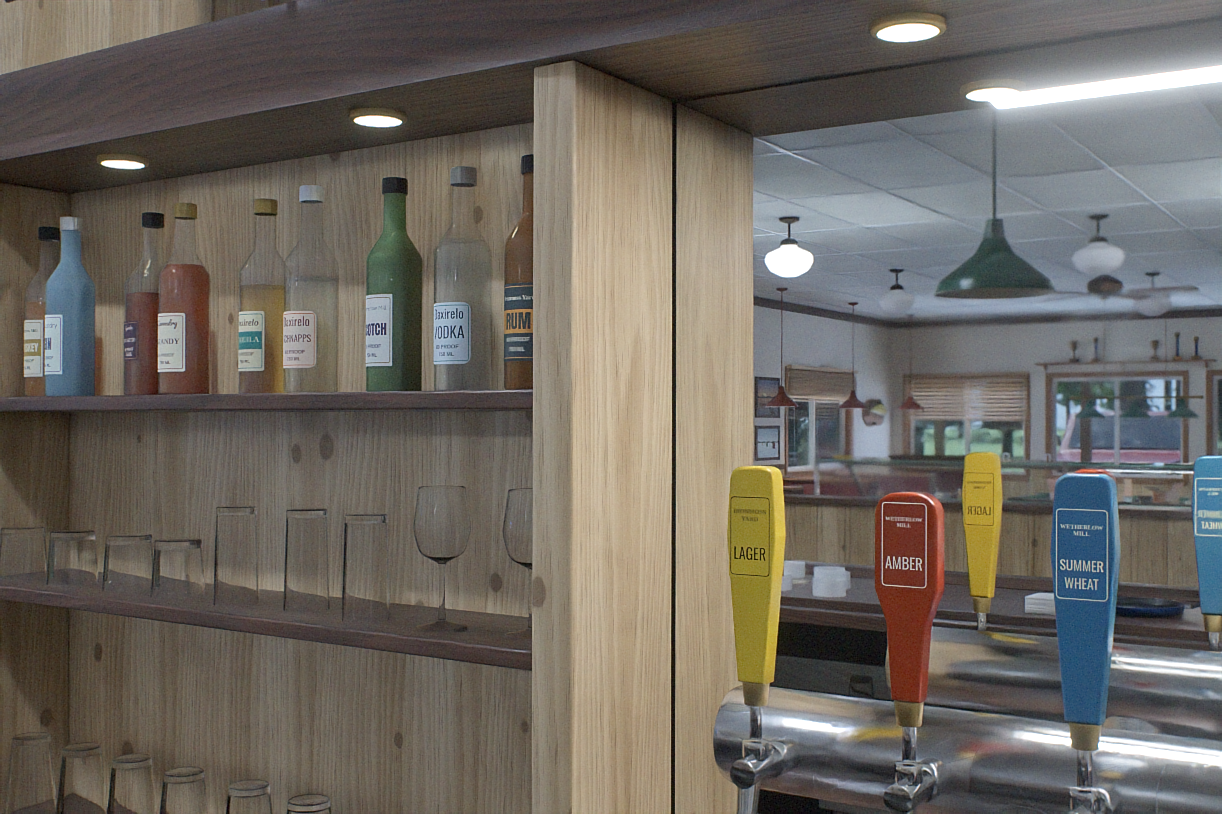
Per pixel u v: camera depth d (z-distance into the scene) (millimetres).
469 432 1860
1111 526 1036
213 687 2155
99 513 2324
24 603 2294
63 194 2360
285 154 2026
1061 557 1055
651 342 1631
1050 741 1153
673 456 1688
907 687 1127
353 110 1734
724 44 1430
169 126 1845
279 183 2077
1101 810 1060
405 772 1923
